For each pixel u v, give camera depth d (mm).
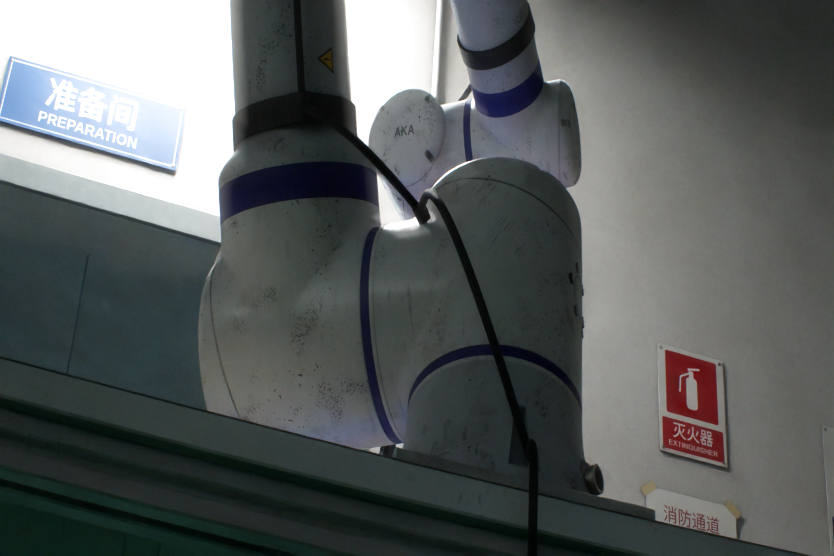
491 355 1305
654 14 3825
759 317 3469
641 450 3207
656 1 3849
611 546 1192
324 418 1406
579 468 1274
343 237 1419
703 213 3564
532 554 1132
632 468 3180
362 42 3500
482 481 1190
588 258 3401
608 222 3466
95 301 6186
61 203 3080
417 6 3600
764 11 3958
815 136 3799
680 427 3260
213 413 1156
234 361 1410
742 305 3470
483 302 1220
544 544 1190
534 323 1328
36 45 3234
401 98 1855
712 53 3823
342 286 1391
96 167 3137
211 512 1128
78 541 1239
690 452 3237
